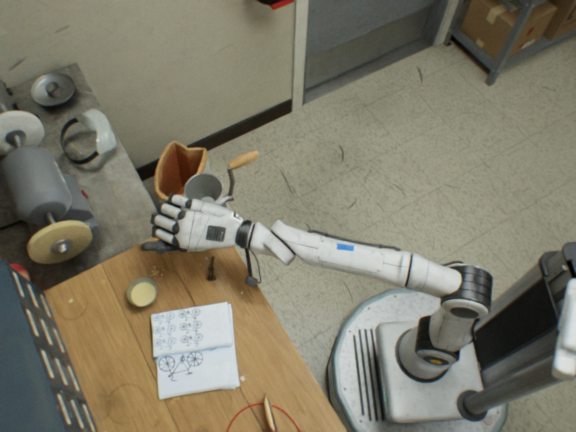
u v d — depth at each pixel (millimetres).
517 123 2638
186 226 1055
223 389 1104
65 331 1163
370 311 1854
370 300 1877
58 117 1603
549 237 2308
